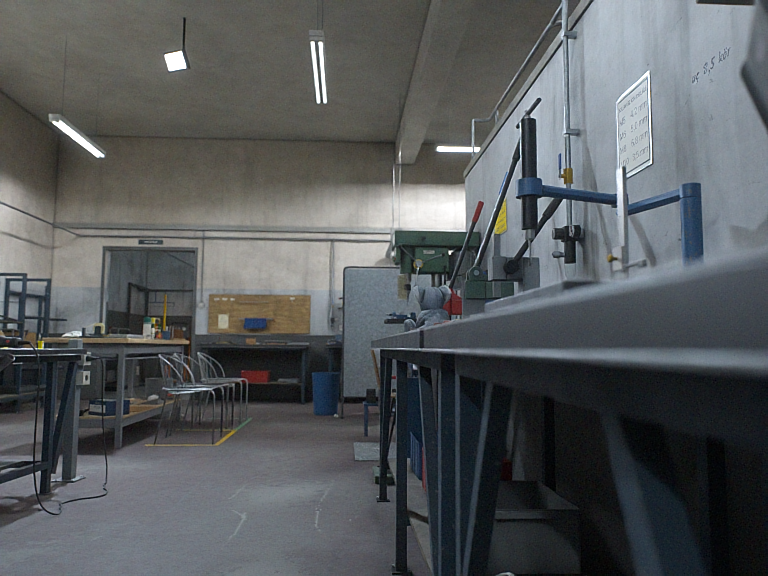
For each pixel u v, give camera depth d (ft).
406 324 7.672
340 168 32.987
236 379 23.615
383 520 9.868
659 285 0.988
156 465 14.266
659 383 1.313
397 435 7.716
